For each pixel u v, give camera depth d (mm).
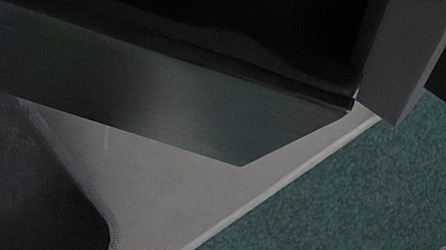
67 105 132
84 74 97
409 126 881
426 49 65
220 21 74
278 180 311
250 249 872
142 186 298
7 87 132
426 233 920
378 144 878
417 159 894
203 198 305
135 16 73
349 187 882
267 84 74
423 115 882
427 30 63
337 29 76
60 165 277
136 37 73
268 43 75
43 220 289
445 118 889
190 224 306
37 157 283
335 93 75
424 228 918
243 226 864
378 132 874
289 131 94
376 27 68
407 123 880
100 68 90
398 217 906
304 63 75
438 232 923
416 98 81
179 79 83
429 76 76
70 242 292
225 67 74
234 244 866
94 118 138
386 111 78
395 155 886
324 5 76
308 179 868
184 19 74
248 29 75
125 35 73
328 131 310
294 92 75
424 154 894
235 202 309
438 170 903
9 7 74
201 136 120
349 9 76
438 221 920
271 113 86
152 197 300
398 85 73
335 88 75
